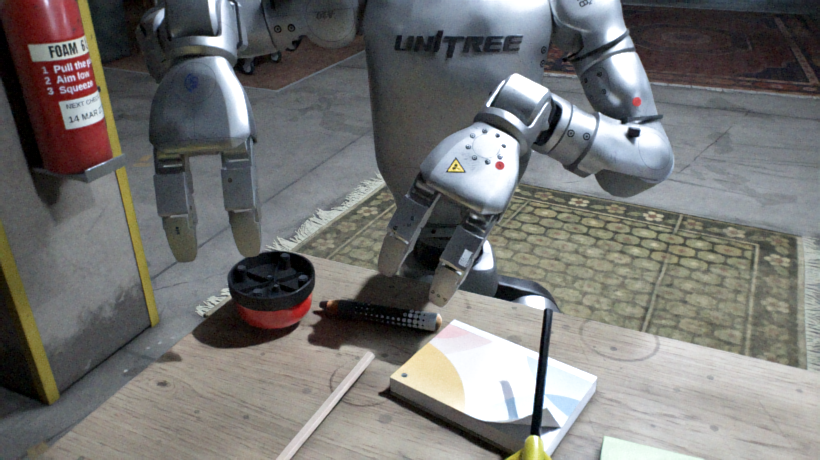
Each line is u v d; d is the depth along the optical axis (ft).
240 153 1.858
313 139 11.546
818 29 19.877
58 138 4.835
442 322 2.236
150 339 6.540
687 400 1.906
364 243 8.240
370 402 1.894
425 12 2.305
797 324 6.767
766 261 7.878
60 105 4.734
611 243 8.254
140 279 6.442
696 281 7.482
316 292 2.396
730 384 1.967
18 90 4.918
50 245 5.427
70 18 4.600
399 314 2.184
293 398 1.908
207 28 1.865
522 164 2.615
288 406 1.879
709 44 18.119
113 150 5.824
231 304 2.328
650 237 8.393
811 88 14.338
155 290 7.315
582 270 7.686
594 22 2.346
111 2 15.984
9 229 5.064
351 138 11.595
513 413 1.774
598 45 2.351
